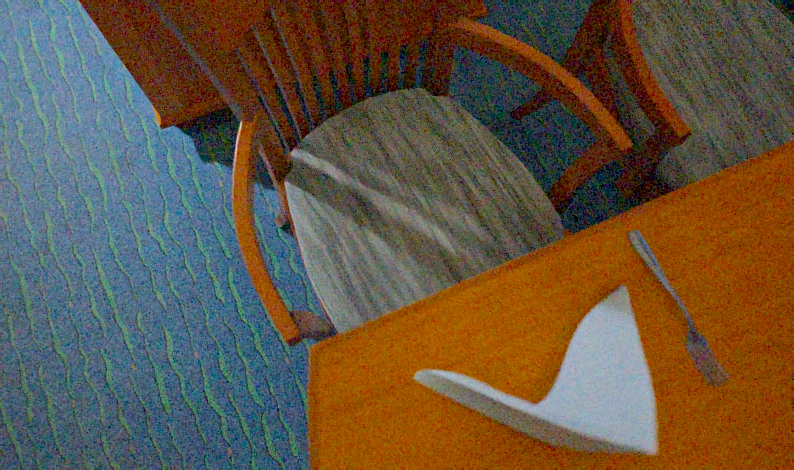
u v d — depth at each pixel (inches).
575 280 27.85
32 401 53.13
